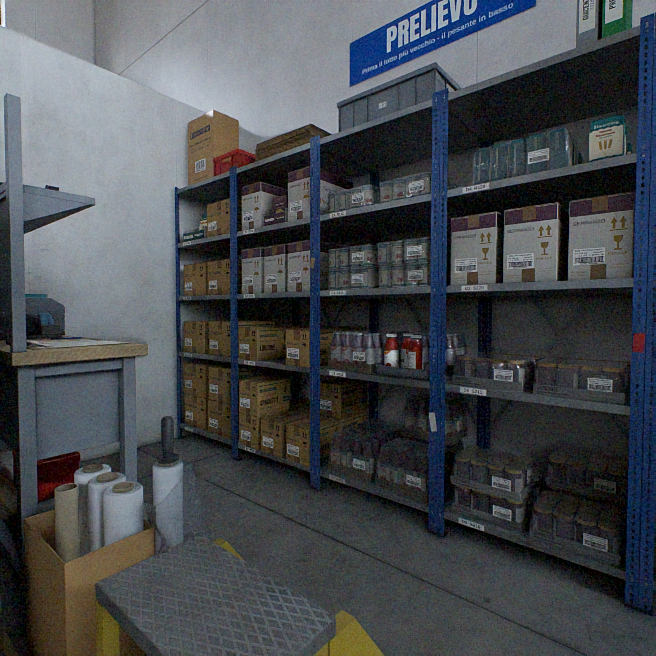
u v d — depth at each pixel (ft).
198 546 3.381
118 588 2.869
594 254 4.926
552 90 5.672
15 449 4.743
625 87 5.594
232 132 10.464
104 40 17.924
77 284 9.093
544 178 5.167
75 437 4.741
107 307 9.584
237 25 12.108
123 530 3.767
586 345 6.664
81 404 4.782
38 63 8.450
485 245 5.735
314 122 10.281
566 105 6.085
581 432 6.740
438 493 6.181
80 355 4.531
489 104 6.058
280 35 10.972
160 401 10.626
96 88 9.297
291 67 10.742
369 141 7.384
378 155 8.048
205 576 2.999
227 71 12.466
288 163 8.489
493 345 7.610
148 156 10.240
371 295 7.124
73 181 8.987
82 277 9.166
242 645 2.381
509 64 7.307
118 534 3.755
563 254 5.476
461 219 5.944
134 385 5.091
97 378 4.908
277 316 11.324
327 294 7.499
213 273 9.899
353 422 8.958
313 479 7.819
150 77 15.450
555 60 5.056
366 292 6.946
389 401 9.082
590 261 4.953
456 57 7.920
